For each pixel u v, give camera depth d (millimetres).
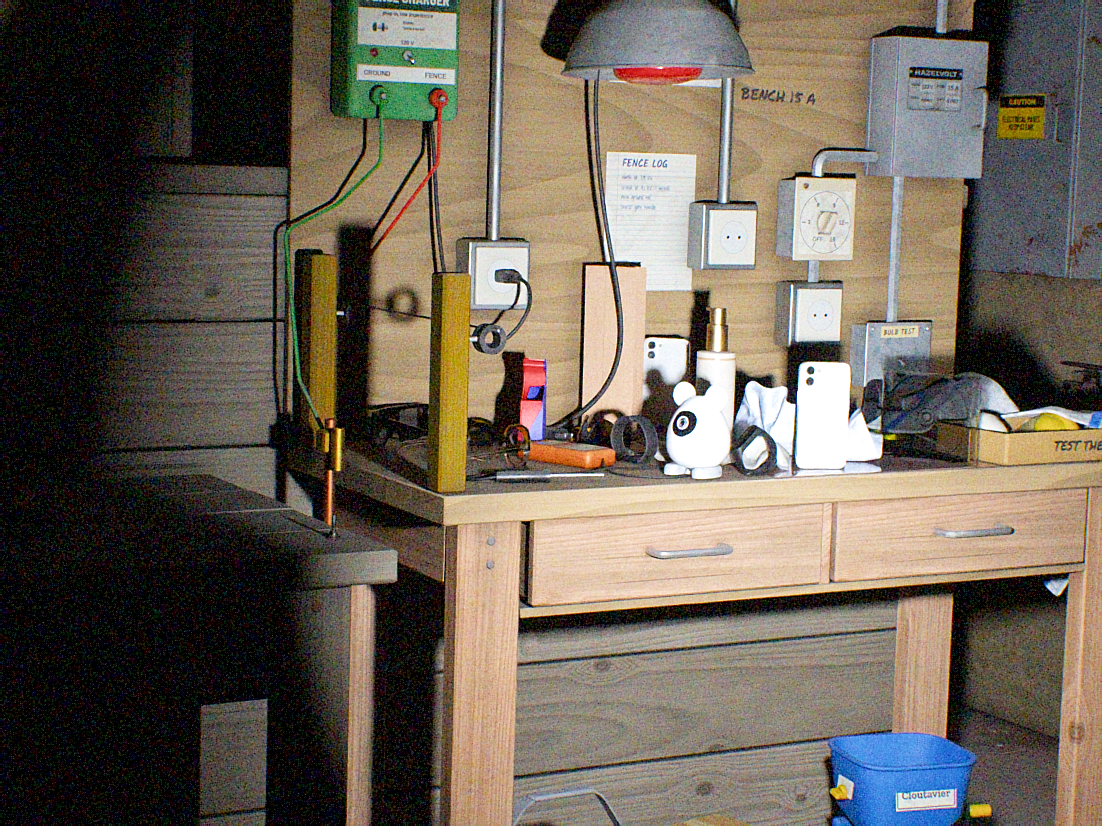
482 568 2693
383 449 3017
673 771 3472
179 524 2600
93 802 3013
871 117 3462
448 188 3138
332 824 2512
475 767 2722
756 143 3383
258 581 2390
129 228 2939
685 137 3320
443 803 2734
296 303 3046
